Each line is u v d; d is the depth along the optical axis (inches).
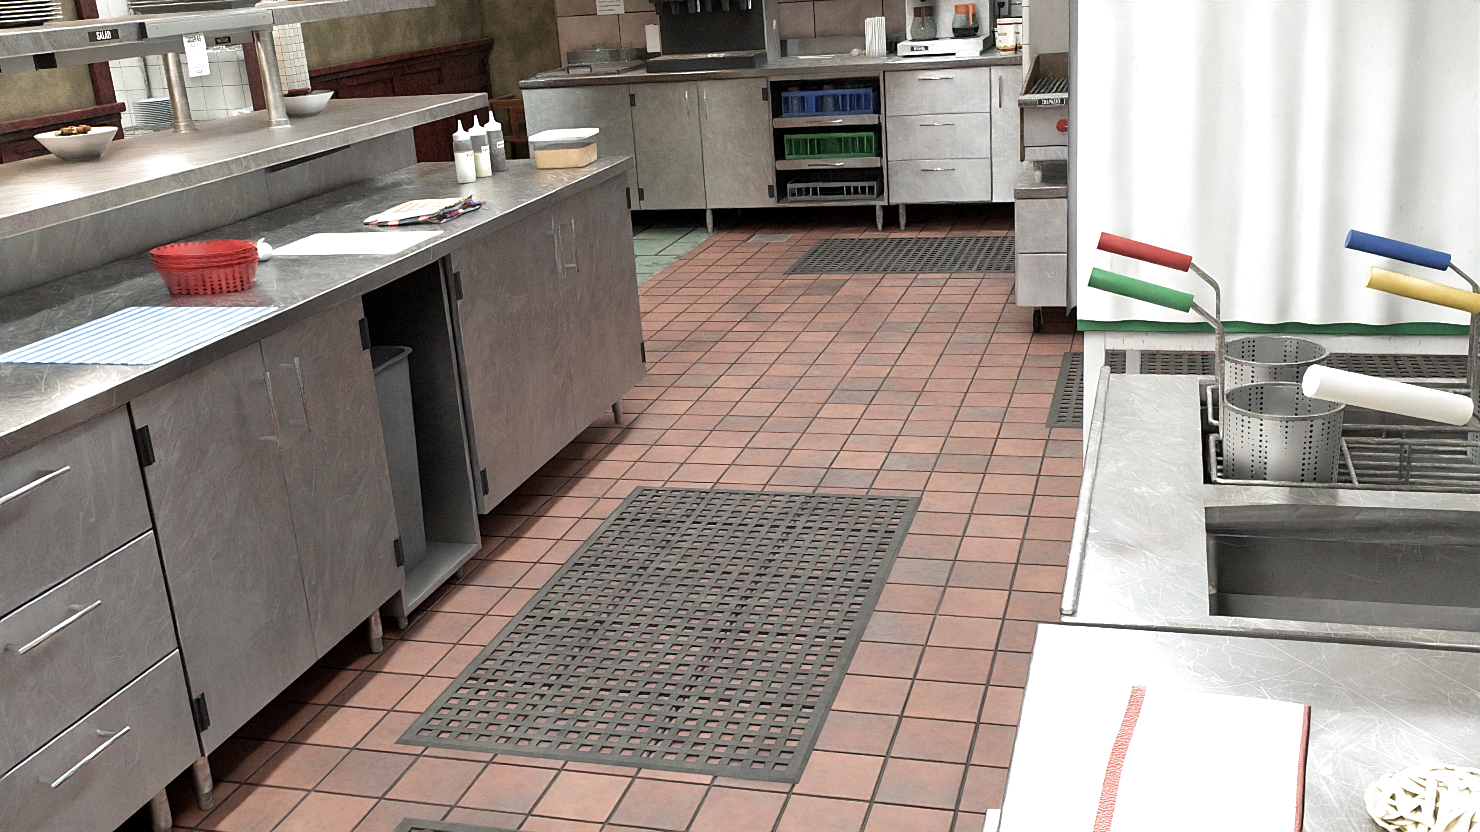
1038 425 182.51
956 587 139.52
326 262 131.03
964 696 119.31
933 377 205.52
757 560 148.75
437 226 145.22
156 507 101.10
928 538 150.98
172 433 102.53
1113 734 45.24
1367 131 84.27
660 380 214.22
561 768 113.47
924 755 111.22
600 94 316.98
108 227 139.01
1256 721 45.40
